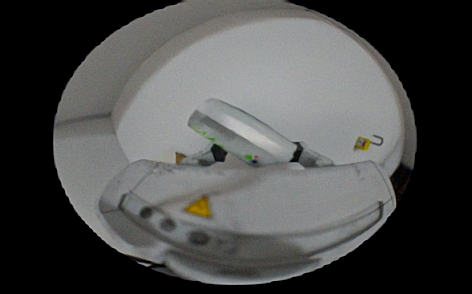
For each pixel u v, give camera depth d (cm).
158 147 32.7
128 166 5.7
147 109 29.6
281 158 7.0
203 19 11.6
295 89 19.3
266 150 7.0
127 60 16.7
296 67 17.2
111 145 36.9
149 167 5.9
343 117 17.9
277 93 20.6
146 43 13.9
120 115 35.7
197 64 21.8
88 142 21.6
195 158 8.0
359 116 16.0
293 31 11.3
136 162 6.4
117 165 35.8
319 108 19.2
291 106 20.8
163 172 5.5
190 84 24.0
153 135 31.8
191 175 5.2
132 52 14.1
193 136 28.0
